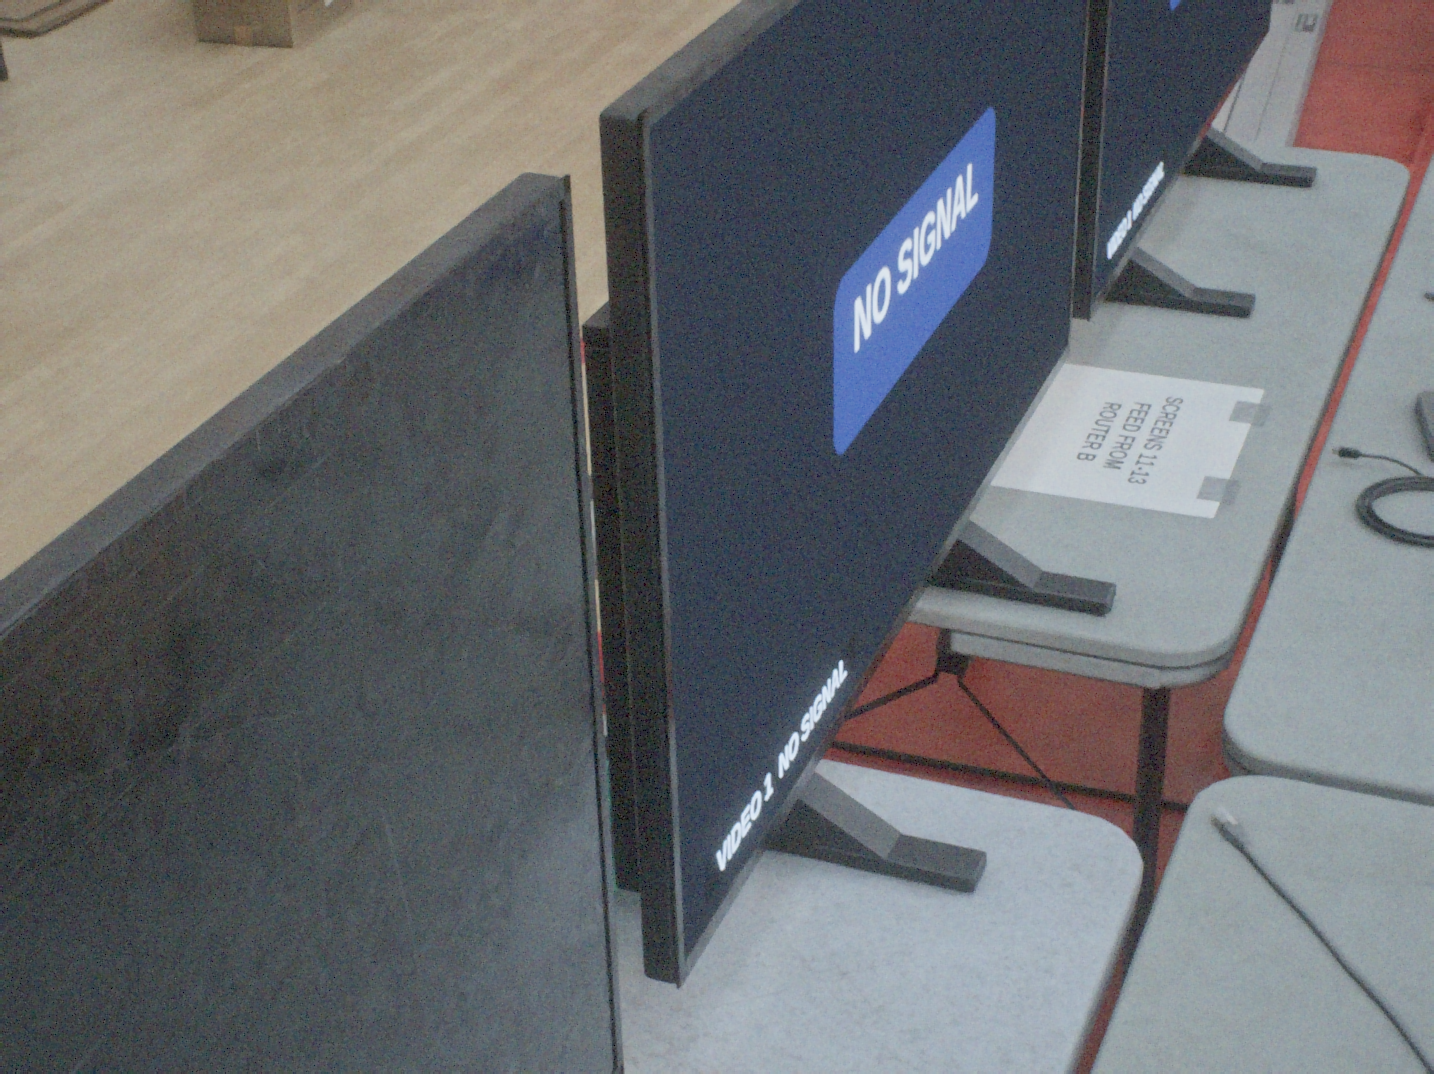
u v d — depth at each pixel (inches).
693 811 55.69
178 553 33.03
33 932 31.26
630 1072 59.68
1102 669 77.72
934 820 68.62
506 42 228.46
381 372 37.72
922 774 120.20
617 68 220.68
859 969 62.92
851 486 63.61
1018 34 72.54
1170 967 62.68
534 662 45.39
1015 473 87.13
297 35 228.58
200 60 225.93
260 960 37.16
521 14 236.31
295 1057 38.81
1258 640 76.70
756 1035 60.76
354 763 39.06
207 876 35.22
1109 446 88.81
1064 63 78.98
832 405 60.79
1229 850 67.03
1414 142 197.72
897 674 128.44
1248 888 65.51
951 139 67.32
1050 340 84.03
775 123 53.22
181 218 190.24
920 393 68.69
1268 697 73.78
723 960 63.39
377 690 39.40
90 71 223.80
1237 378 93.68
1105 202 89.10
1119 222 92.16
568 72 220.02
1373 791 70.00
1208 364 94.87
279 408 34.92
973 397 74.76
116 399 161.23
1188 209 109.40
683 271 49.38
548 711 46.44
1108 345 96.70
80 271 181.12
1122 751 121.52
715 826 57.43
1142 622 77.85
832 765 71.18
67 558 31.15
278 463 35.18
